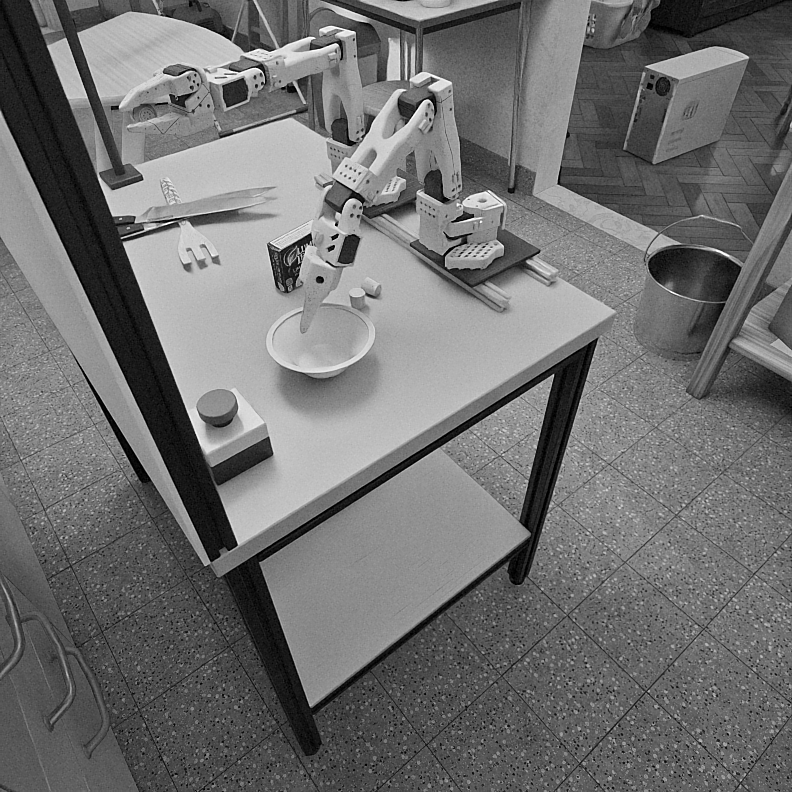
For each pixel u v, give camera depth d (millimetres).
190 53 1715
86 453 1662
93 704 1020
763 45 3814
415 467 1322
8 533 1137
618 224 2411
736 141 2897
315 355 776
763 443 1643
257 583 677
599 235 2360
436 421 704
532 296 862
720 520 1481
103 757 893
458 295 867
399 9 1883
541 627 1309
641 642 1283
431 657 1270
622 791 1100
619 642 1284
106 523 1508
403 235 940
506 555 1188
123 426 604
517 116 2373
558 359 805
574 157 2815
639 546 1438
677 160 2776
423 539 1201
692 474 1577
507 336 804
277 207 1046
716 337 1616
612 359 1879
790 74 3471
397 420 706
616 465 1601
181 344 805
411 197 1008
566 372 919
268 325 829
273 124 1283
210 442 618
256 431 633
